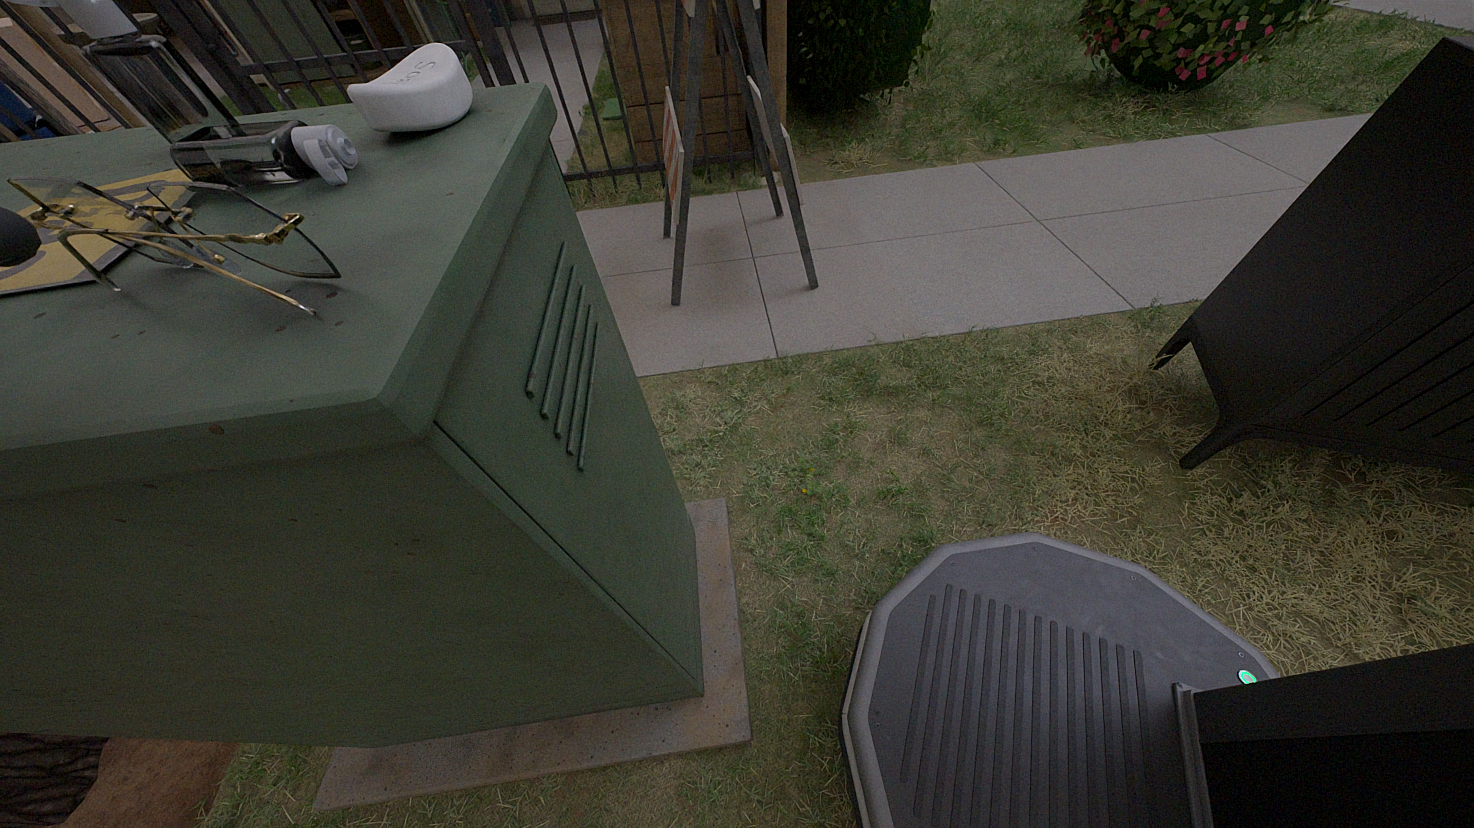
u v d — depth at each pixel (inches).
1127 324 56.53
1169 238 66.98
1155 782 21.83
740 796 30.39
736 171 92.72
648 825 29.76
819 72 89.65
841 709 29.80
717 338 59.26
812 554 40.45
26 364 6.54
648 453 24.44
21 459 5.65
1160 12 85.18
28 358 6.63
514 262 11.14
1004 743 23.14
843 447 47.78
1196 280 60.48
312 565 9.71
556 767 30.46
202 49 64.89
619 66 80.23
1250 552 38.31
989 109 104.51
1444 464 34.99
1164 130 89.26
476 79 149.28
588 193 90.64
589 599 13.62
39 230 9.17
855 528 41.95
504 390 9.76
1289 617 35.04
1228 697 21.34
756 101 60.82
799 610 36.47
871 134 99.26
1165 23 85.87
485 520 9.17
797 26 96.95
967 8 167.31
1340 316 31.39
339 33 65.39
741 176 90.78
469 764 30.86
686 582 31.41
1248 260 40.55
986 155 89.96
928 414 49.04
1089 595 27.36
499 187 9.89
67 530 7.64
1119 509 41.47
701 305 63.98
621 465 18.53
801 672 34.80
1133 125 89.29
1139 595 27.18
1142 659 25.09
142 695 15.33
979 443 47.00
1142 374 49.65
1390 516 39.48
